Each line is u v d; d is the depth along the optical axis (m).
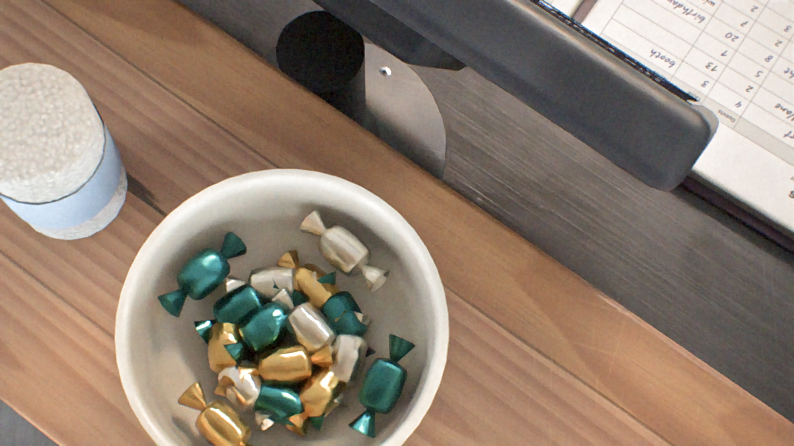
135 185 0.530
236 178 0.474
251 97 0.542
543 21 0.413
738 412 0.502
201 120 0.539
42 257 0.520
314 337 0.476
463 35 0.420
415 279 0.480
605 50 0.415
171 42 0.550
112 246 0.521
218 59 0.548
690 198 0.720
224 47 0.550
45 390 0.503
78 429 0.498
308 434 0.487
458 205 0.528
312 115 0.540
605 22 0.736
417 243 0.467
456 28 0.420
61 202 0.473
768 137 0.715
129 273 0.463
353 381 0.478
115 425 0.498
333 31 0.608
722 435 0.499
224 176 0.531
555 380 0.505
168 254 0.479
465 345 0.509
